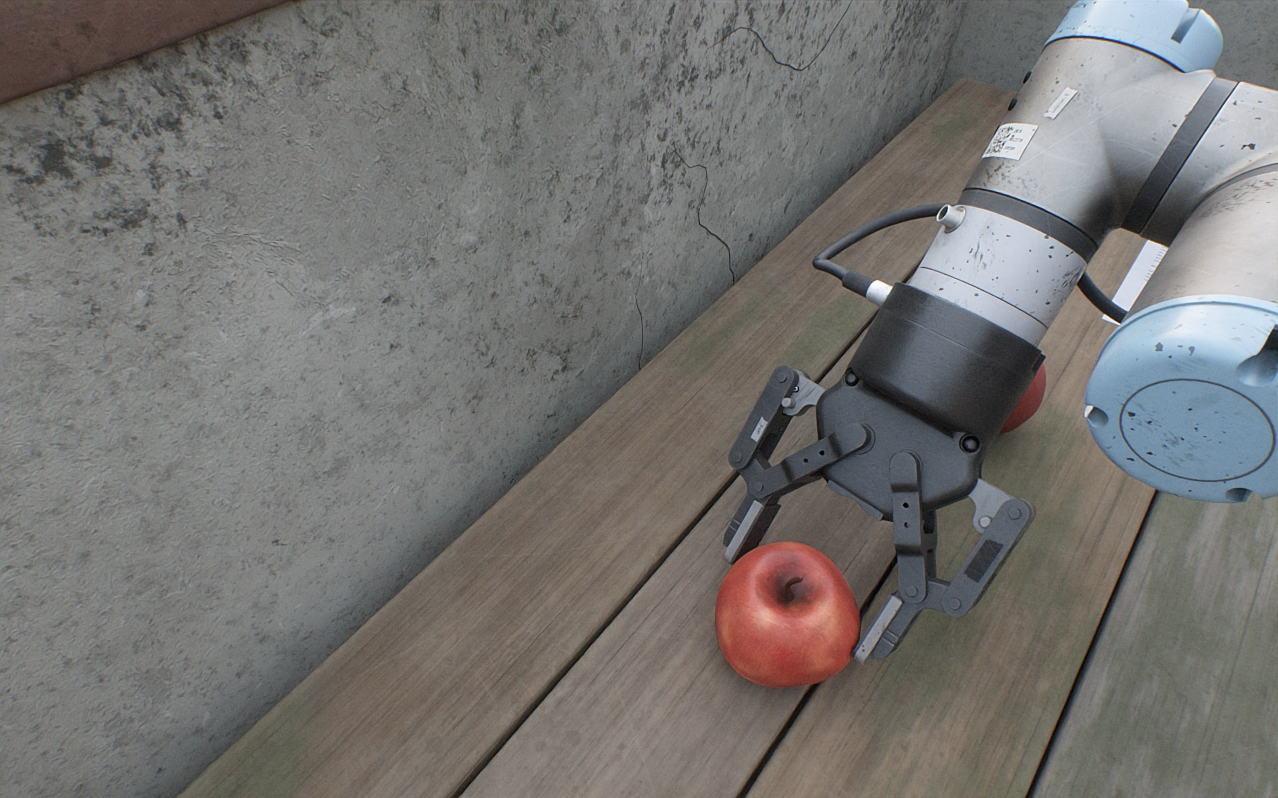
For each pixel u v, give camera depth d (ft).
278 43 0.880
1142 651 1.315
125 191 0.826
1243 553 1.438
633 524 1.501
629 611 1.379
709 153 1.777
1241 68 2.367
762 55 1.762
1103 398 0.765
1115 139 0.978
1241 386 0.672
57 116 0.748
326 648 1.495
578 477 1.578
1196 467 0.744
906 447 1.154
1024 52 2.703
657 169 1.629
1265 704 1.254
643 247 1.730
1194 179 0.944
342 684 1.296
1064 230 1.018
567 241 1.489
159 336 0.933
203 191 0.892
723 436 1.645
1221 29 2.342
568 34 1.235
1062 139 1.001
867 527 1.489
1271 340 0.689
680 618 1.369
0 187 0.740
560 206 1.423
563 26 1.218
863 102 2.383
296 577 1.336
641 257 1.744
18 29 0.684
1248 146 0.912
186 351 0.971
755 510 1.284
